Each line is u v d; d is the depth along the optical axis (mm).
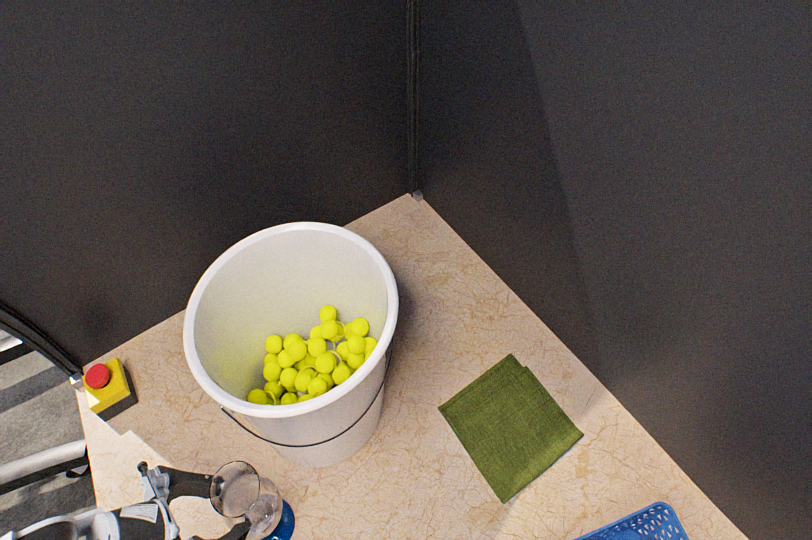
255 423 582
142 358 830
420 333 870
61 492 1386
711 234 513
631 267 642
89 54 546
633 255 630
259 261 680
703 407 624
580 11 536
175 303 874
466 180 904
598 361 792
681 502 682
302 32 712
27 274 656
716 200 490
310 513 678
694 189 509
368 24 775
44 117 557
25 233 622
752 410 553
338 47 767
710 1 409
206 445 737
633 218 604
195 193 764
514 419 766
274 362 747
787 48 381
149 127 649
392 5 781
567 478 712
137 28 561
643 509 574
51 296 698
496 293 928
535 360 837
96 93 575
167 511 472
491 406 779
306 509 682
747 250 480
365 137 922
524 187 765
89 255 701
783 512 585
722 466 633
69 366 771
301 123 812
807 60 376
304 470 717
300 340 747
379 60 833
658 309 630
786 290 459
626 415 774
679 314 601
